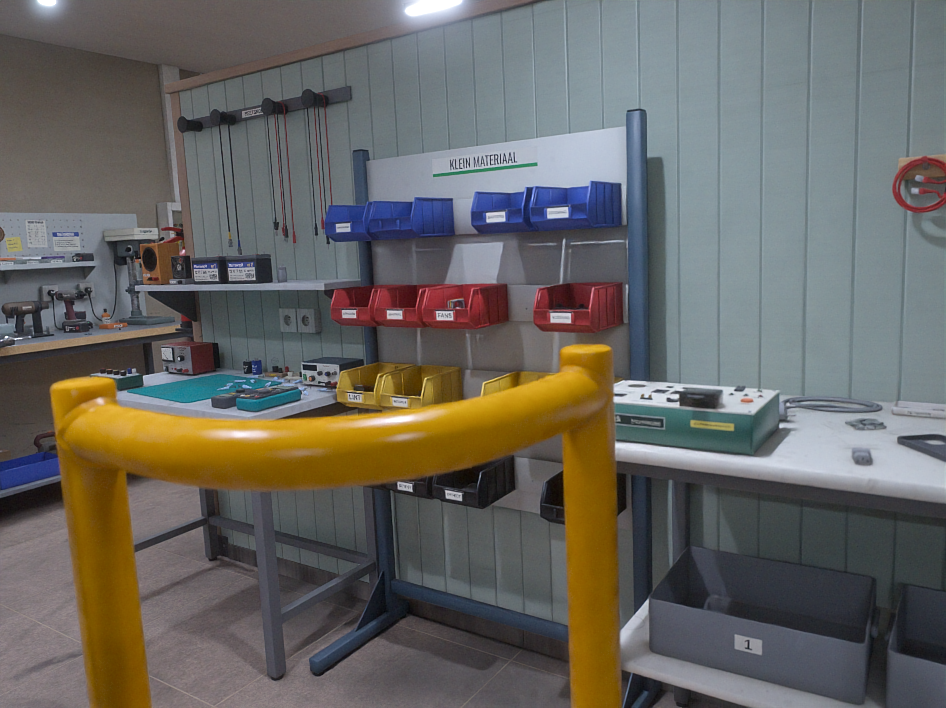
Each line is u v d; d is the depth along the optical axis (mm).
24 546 3287
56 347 3665
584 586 1113
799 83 1649
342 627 2453
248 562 2983
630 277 1812
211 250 2853
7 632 2521
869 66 1572
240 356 2845
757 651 1419
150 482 4148
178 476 839
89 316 4381
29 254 4101
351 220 2033
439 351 2191
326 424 817
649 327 1922
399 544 2520
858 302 1646
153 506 3742
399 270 2232
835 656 1345
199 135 2798
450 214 2066
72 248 4282
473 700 2027
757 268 1754
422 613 2495
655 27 1807
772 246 1728
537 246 1962
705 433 1313
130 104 4565
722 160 1764
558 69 1961
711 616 1457
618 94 1881
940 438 1321
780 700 1364
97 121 4398
